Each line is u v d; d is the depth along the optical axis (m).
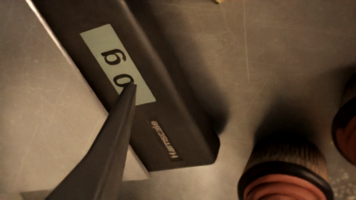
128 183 0.424
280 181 0.300
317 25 0.266
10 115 0.354
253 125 0.331
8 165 0.401
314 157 0.313
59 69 0.305
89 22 0.280
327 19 0.262
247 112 0.325
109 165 0.108
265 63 0.294
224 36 0.291
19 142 0.374
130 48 0.283
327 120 0.308
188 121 0.309
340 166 0.330
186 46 0.305
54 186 0.400
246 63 0.299
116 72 0.299
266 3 0.268
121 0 0.265
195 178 0.389
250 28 0.281
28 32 0.292
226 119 0.335
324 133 0.315
